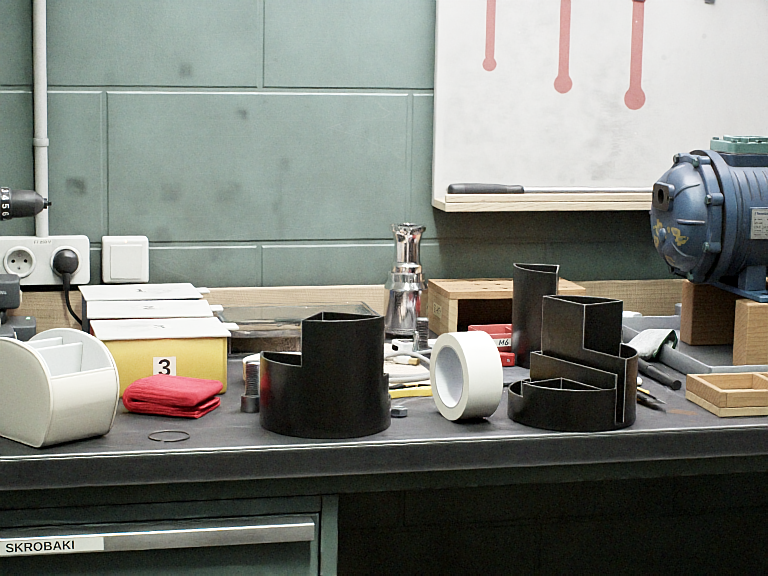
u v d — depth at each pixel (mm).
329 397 1932
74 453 1853
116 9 2523
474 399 2001
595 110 2716
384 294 2576
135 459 1868
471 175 2683
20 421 1884
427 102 2664
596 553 2867
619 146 2736
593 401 1991
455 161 2673
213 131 2589
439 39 2634
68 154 2541
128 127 2556
